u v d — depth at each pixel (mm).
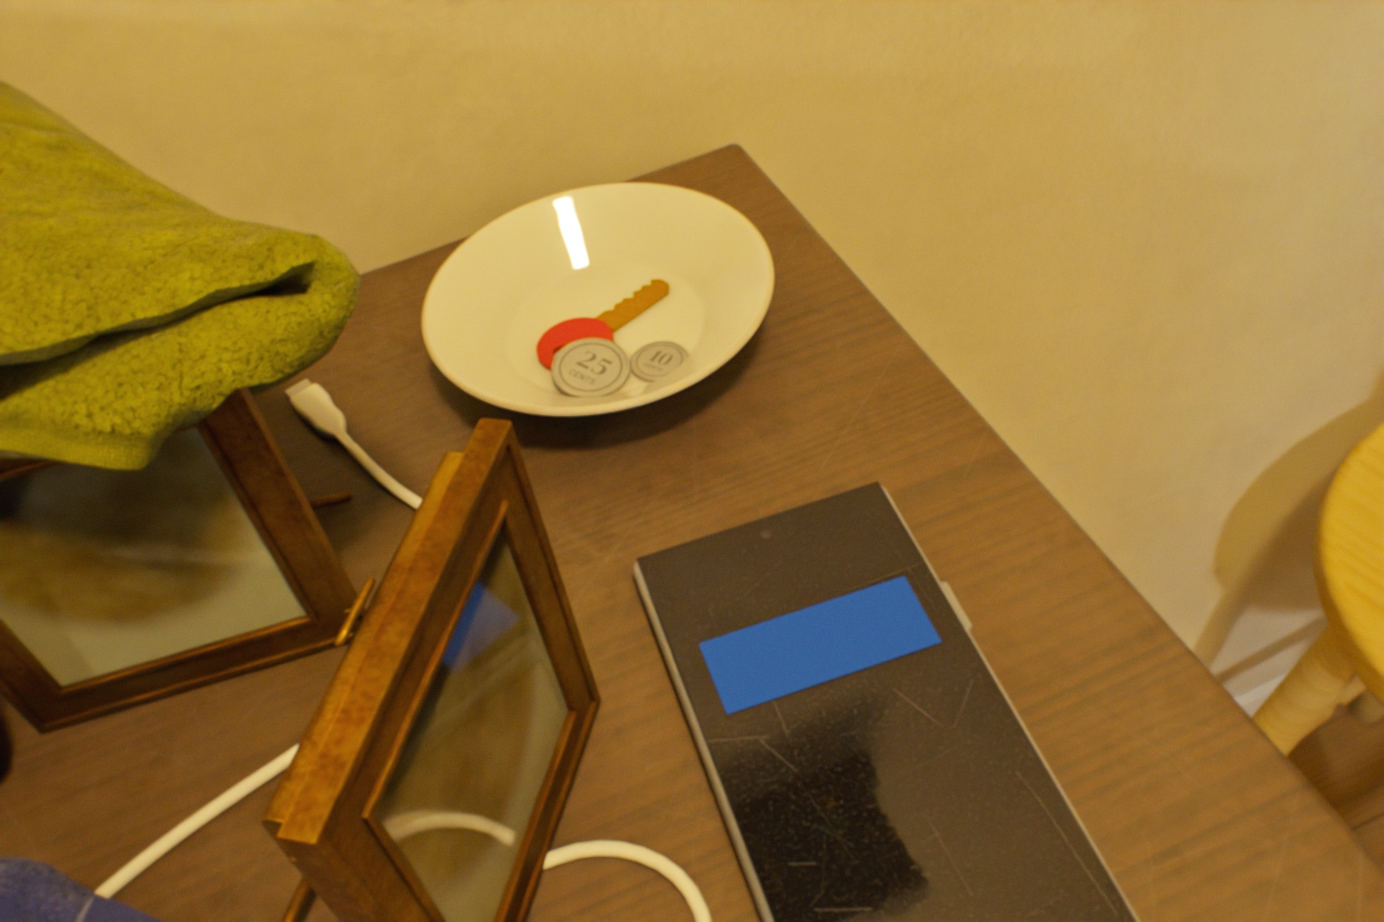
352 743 200
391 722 212
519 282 420
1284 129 623
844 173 530
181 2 383
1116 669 310
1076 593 326
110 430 252
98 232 272
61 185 296
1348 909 265
